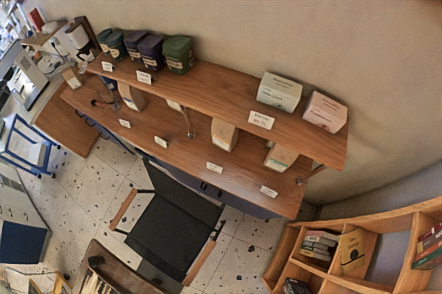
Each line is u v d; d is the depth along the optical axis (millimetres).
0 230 549
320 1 294
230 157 807
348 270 516
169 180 860
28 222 1008
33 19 602
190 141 841
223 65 640
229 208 1552
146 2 485
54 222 1375
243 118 542
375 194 802
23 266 953
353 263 528
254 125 531
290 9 352
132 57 647
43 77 995
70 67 866
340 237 592
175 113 908
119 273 681
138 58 637
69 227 1379
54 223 1370
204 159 803
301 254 1004
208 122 884
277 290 898
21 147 1789
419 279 170
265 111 553
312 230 1073
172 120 890
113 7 540
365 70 374
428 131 345
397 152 518
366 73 379
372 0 213
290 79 555
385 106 416
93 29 716
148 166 885
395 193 625
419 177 480
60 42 995
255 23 435
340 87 473
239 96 578
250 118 526
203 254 833
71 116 1377
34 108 982
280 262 1268
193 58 625
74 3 547
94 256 648
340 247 580
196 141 841
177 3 460
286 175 769
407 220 345
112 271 681
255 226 1479
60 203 1487
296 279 920
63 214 1435
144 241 1025
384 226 478
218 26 494
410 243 244
